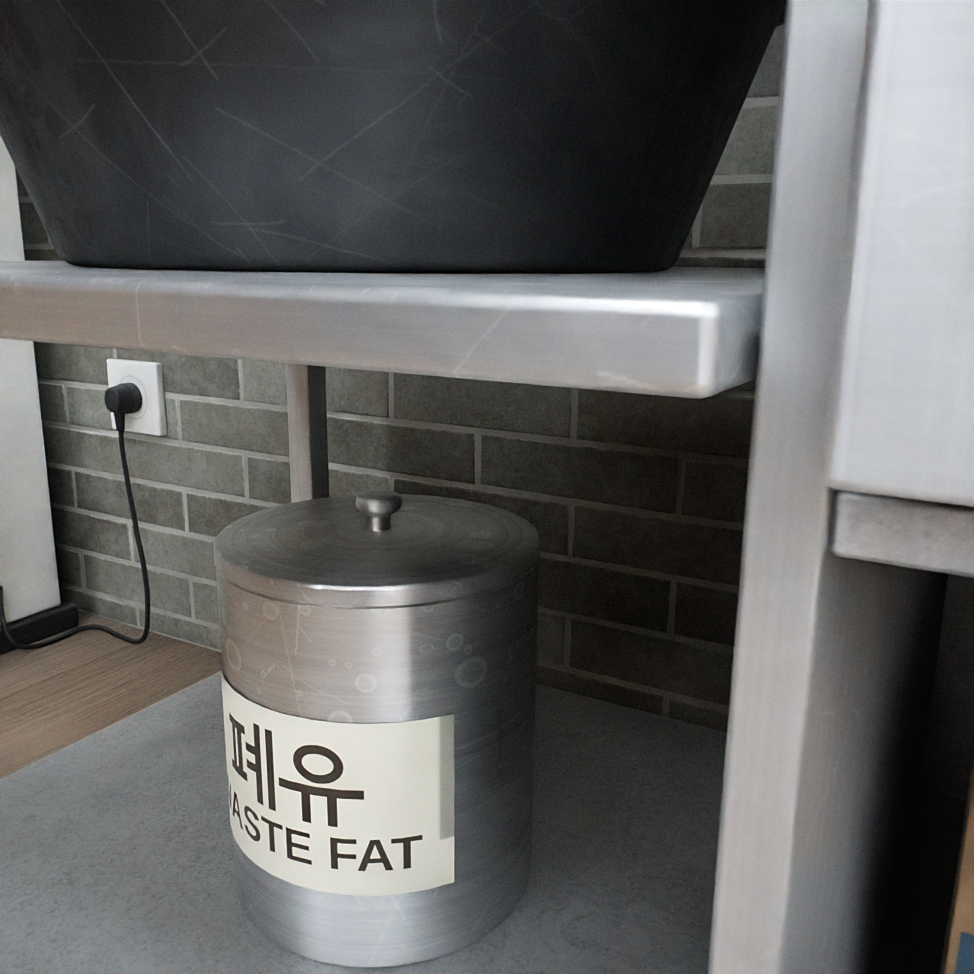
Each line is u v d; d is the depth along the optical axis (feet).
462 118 1.099
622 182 1.248
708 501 2.630
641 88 1.181
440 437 3.031
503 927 1.671
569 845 1.905
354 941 1.552
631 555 2.782
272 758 1.516
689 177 1.365
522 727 1.635
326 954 1.569
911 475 0.567
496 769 1.577
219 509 3.607
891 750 1.382
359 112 1.077
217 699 2.505
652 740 2.321
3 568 3.702
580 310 0.652
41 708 3.289
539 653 3.015
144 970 1.562
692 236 2.505
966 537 0.632
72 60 1.114
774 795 0.732
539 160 1.160
